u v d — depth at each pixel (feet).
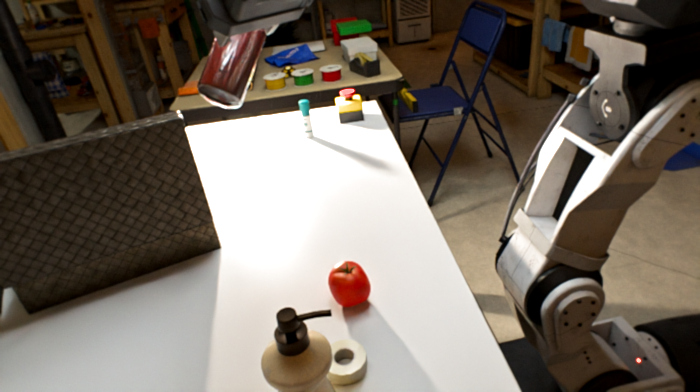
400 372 1.819
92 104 11.710
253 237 2.754
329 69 5.597
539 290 2.570
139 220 2.291
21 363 2.079
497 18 6.245
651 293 5.260
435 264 2.360
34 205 2.051
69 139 2.064
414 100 6.685
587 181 2.315
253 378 1.870
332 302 2.202
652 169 2.244
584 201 2.336
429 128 10.053
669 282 5.376
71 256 2.217
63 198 2.093
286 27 16.583
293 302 2.231
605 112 2.373
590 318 2.591
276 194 3.181
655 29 2.034
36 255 2.146
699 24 1.998
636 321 4.941
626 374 3.143
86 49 10.994
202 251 2.646
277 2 1.595
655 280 5.428
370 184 3.160
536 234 2.617
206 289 2.385
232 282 2.412
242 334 2.086
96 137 2.055
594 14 11.005
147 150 2.166
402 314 2.086
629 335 3.429
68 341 2.167
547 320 2.577
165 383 1.896
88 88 12.469
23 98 7.162
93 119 13.252
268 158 3.713
